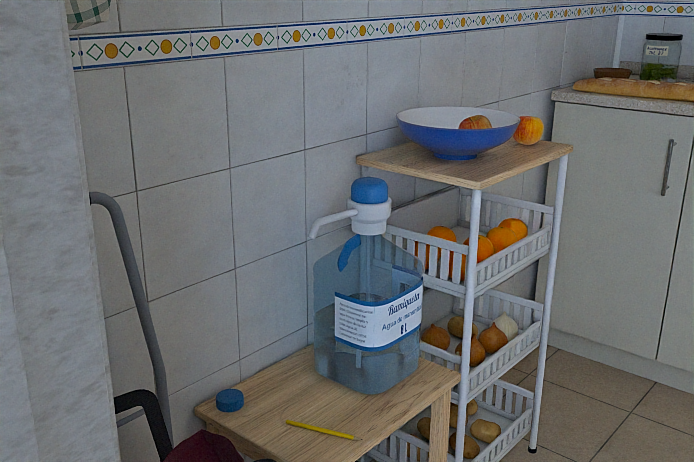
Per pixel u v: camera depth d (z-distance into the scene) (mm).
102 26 1064
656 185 2119
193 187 1262
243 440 1283
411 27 1642
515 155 1593
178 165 1226
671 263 2149
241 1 1252
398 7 1591
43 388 389
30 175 357
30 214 361
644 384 2311
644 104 2061
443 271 1535
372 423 1317
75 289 390
